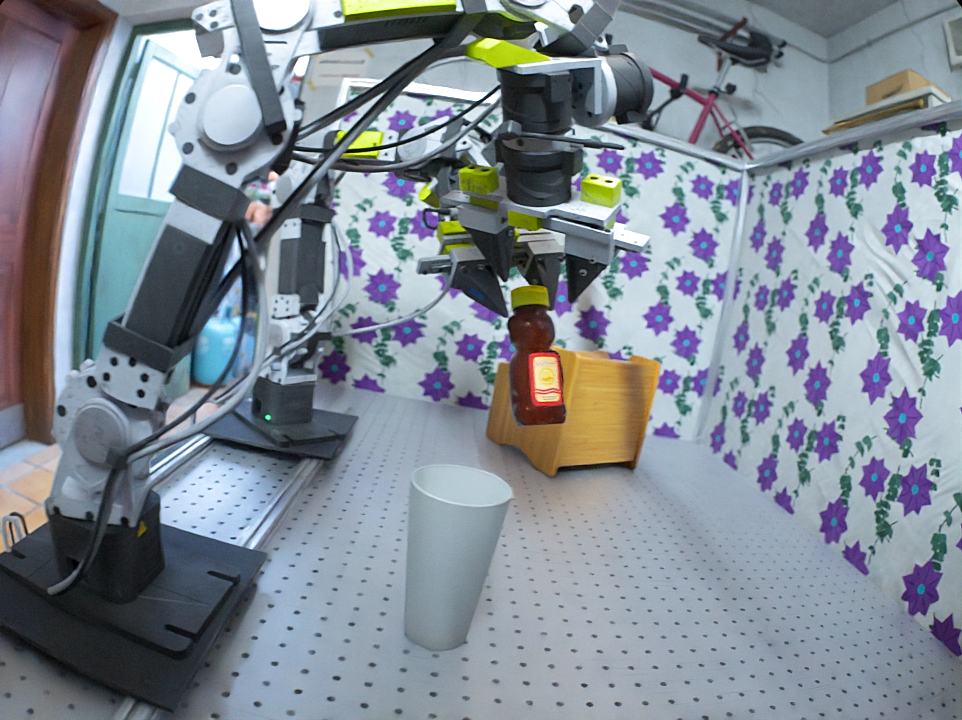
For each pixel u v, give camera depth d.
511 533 0.673
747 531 0.769
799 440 0.886
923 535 0.514
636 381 0.963
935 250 0.556
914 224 0.604
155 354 0.300
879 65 1.366
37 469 1.666
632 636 0.472
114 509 0.308
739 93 1.771
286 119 0.307
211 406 3.056
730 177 1.209
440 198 0.647
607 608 0.523
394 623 0.445
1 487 1.421
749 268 1.172
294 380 0.807
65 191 1.721
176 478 0.614
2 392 1.660
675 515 0.809
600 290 1.252
